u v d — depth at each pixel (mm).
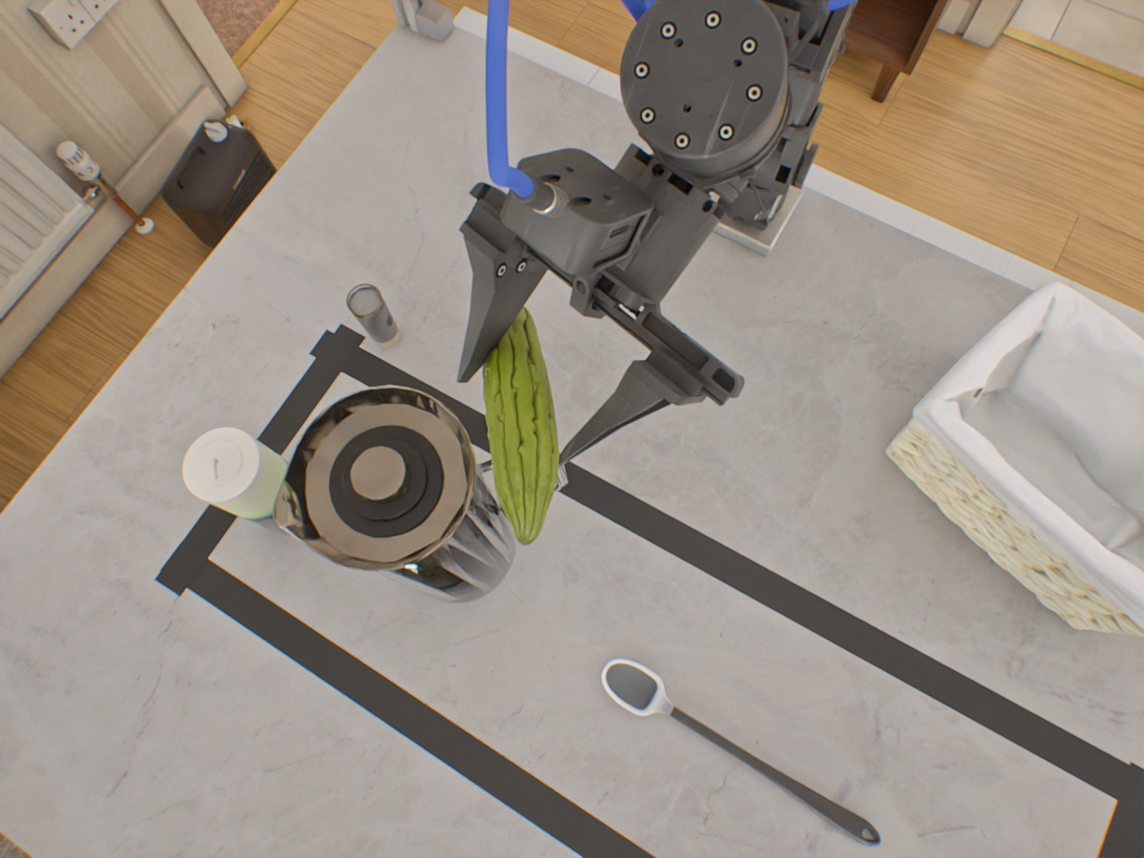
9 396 1739
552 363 757
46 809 649
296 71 1988
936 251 780
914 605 676
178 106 1836
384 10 2039
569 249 304
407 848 632
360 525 458
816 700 655
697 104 296
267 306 786
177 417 752
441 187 822
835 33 344
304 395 755
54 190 1600
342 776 650
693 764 644
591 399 744
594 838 629
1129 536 657
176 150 1874
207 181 1630
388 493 446
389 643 681
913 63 1743
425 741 656
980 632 668
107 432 750
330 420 475
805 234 790
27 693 678
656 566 694
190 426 749
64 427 1712
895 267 776
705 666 667
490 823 635
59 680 681
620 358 756
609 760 647
